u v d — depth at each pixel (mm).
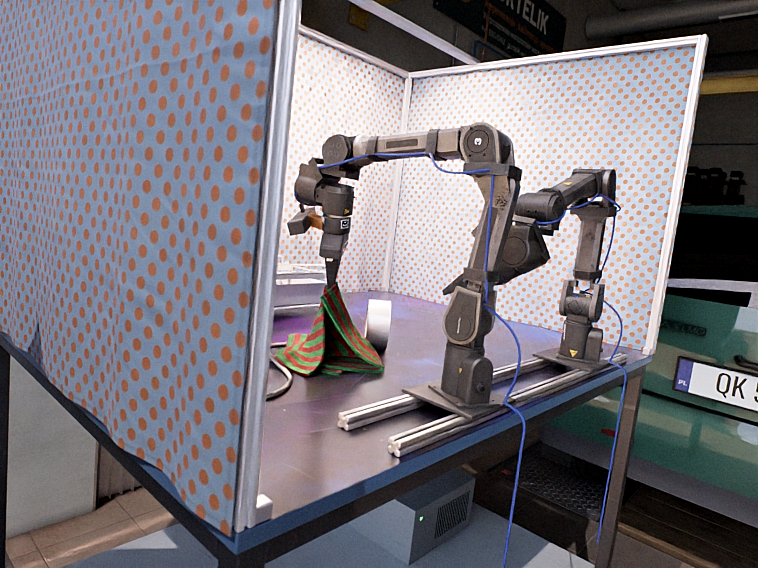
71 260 729
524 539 1700
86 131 694
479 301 804
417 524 1505
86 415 769
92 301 695
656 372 2001
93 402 696
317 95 1783
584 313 1181
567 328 1204
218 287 477
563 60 1661
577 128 1650
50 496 1844
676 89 1457
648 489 2640
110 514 1957
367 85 1942
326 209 967
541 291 1737
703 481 1916
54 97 786
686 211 2153
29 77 883
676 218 1450
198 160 503
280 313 1489
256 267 456
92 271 693
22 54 903
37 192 872
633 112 1539
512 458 2858
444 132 839
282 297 1426
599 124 1599
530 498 2423
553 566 1577
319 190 972
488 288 825
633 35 7446
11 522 1764
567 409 1087
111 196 648
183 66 529
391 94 2050
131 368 600
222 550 518
